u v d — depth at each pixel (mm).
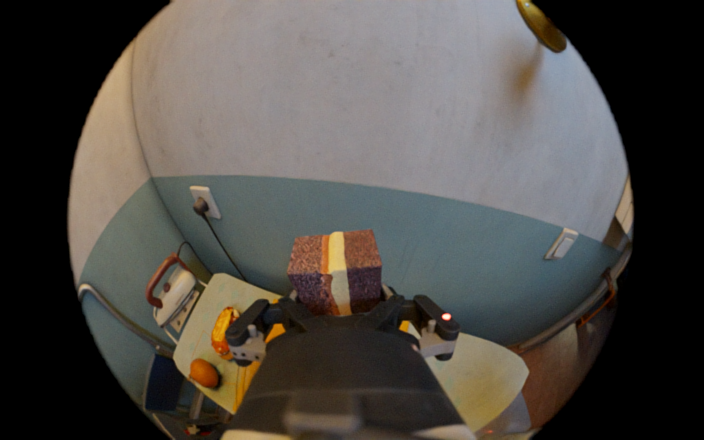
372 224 266
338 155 208
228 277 461
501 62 83
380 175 214
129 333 163
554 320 452
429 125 161
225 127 203
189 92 160
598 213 97
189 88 155
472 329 505
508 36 54
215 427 63
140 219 317
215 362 263
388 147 189
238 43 115
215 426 64
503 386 190
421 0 64
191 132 214
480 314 409
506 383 193
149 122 198
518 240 217
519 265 251
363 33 108
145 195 330
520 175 157
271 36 114
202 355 264
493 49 77
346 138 192
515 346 800
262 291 441
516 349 775
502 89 104
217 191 297
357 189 233
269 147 217
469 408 180
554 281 254
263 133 204
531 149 130
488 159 162
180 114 189
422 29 92
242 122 196
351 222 273
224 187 285
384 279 356
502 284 298
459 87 124
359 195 238
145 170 310
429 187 208
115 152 151
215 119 195
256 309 109
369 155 200
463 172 183
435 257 284
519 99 101
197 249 560
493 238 229
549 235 187
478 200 199
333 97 163
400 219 249
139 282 293
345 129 185
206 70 137
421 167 194
